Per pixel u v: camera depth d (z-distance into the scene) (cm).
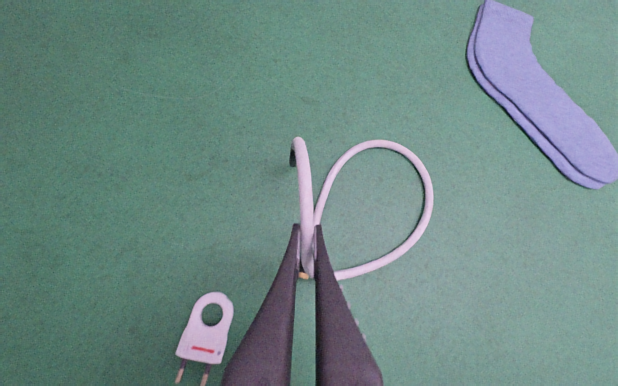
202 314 22.2
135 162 24.9
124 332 21.3
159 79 27.4
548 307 25.6
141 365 20.8
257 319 10.2
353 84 29.9
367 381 8.4
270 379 8.4
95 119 25.6
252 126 27.2
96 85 26.5
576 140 29.9
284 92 28.6
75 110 25.6
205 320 22.1
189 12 30.0
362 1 33.2
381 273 24.7
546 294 26.0
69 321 21.1
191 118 26.7
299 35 30.8
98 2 29.0
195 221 24.1
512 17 33.8
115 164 24.7
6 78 25.6
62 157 24.3
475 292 25.2
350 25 32.0
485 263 26.1
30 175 23.6
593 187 29.4
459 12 34.6
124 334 21.2
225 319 21.4
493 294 25.4
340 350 9.2
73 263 22.2
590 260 27.4
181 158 25.5
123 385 20.4
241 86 28.2
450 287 25.1
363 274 24.5
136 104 26.4
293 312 11.2
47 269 21.8
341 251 24.9
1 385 19.6
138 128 25.8
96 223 23.2
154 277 22.6
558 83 33.3
